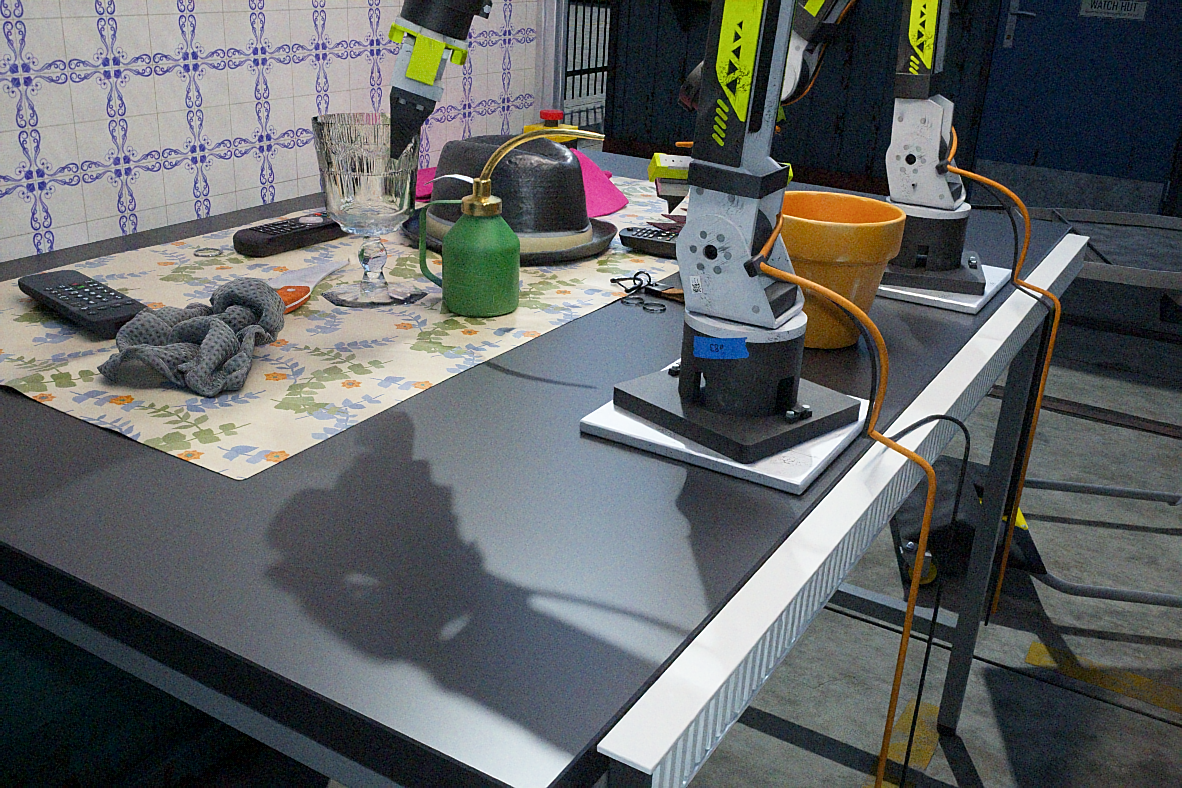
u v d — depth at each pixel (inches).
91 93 49.29
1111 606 93.88
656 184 56.68
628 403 34.72
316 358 38.67
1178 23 207.80
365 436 33.14
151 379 36.30
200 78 54.09
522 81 77.24
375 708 21.65
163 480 29.94
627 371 39.19
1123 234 95.56
